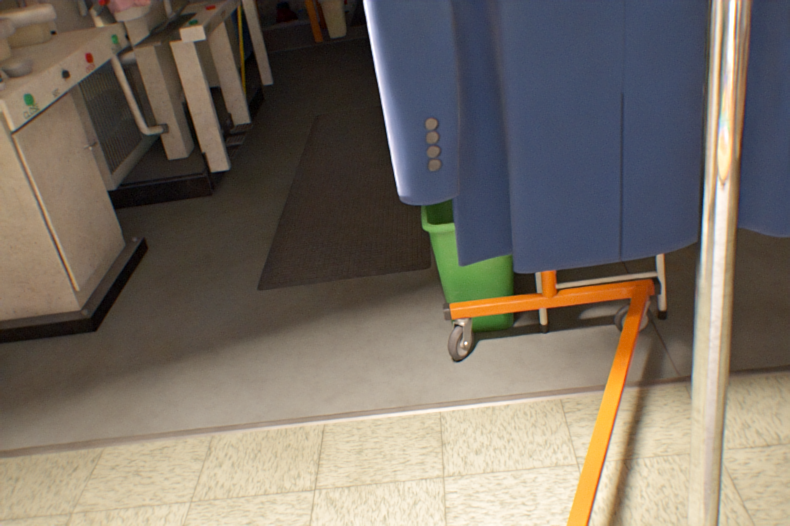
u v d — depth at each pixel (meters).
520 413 1.905
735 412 1.784
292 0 7.047
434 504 1.696
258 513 1.762
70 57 2.441
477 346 2.177
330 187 3.364
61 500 1.912
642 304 1.944
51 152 2.561
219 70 3.852
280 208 3.272
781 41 0.857
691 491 0.773
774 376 1.867
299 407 2.073
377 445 1.892
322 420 2.005
